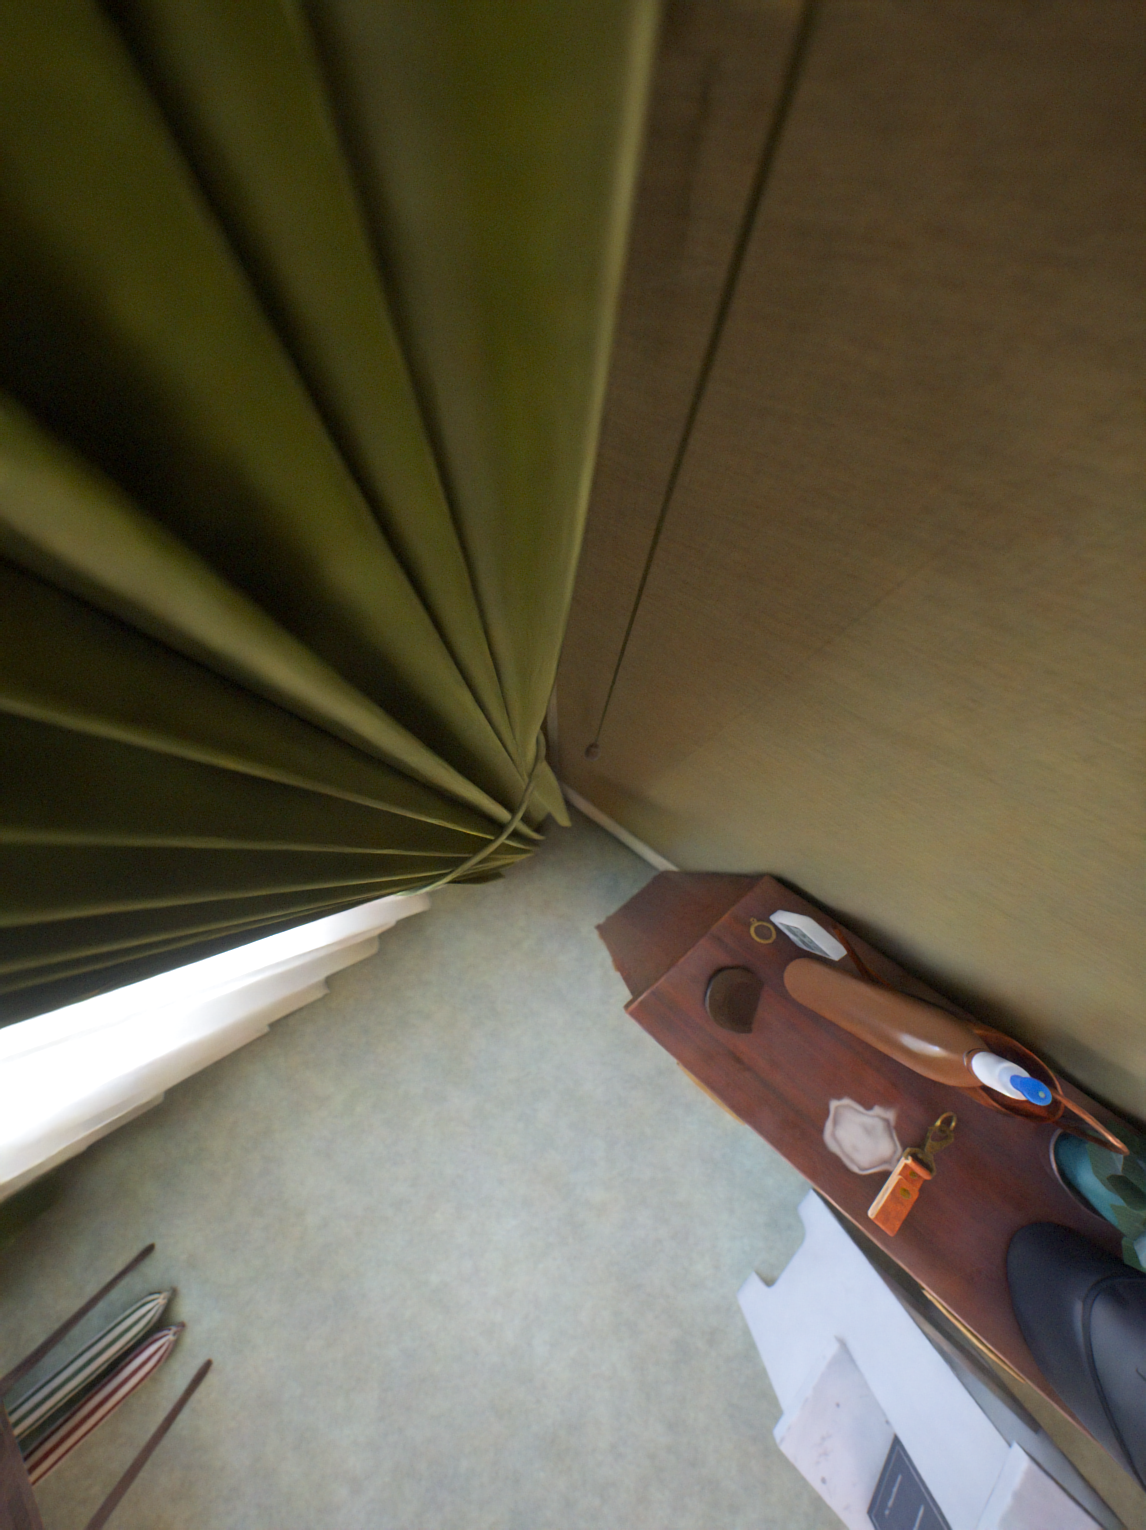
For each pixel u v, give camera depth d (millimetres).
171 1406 823
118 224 56
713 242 139
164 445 86
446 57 58
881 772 295
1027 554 150
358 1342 862
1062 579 149
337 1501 769
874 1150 454
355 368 89
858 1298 761
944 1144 449
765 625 257
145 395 77
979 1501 527
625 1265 915
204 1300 891
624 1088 1068
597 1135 1023
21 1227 872
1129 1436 314
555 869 1347
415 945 1236
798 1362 742
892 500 164
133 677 98
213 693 135
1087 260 100
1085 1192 408
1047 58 86
